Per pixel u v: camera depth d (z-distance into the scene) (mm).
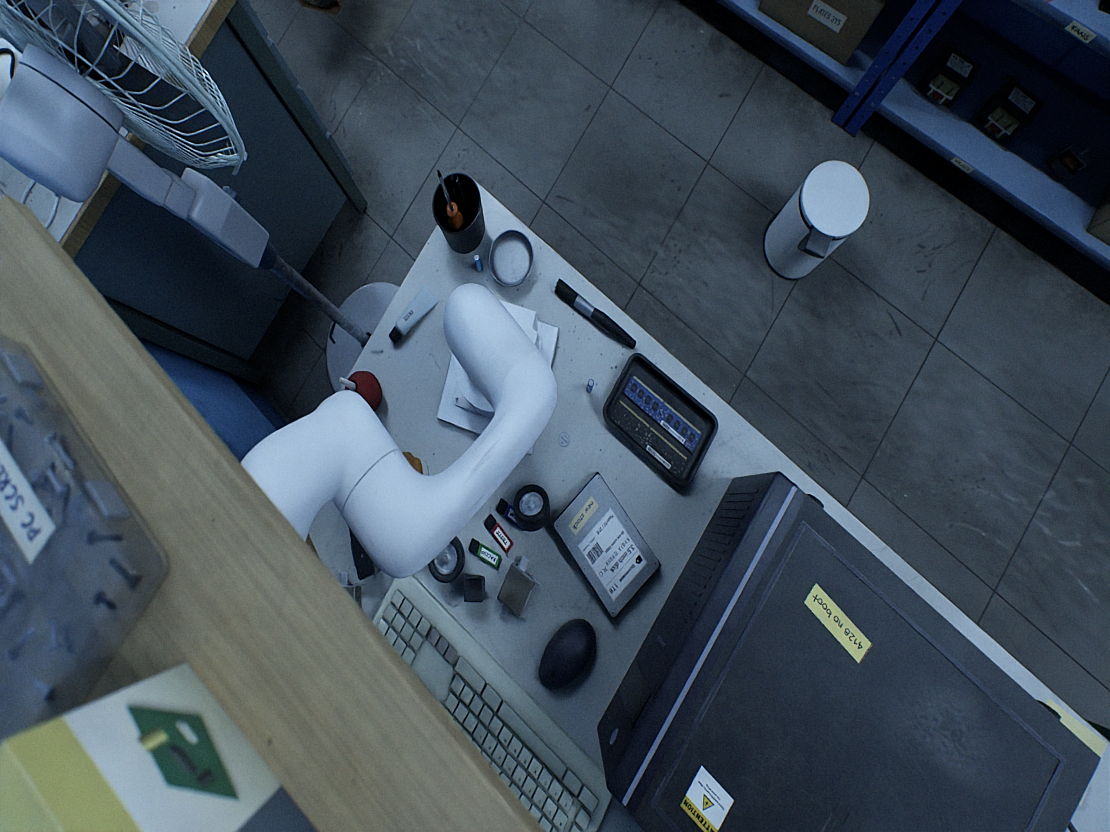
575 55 1864
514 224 937
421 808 263
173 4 1071
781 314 1636
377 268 1863
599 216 1768
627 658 811
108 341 329
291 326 1882
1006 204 1585
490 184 1844
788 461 816
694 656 637
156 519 307
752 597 639
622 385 866
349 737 273
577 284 905
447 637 841
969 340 1547
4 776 193
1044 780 572
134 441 316
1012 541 1460
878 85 1509
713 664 633
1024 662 1417
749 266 1672
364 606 882
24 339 338
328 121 1978
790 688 620
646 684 686
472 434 896
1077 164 1398
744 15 1660
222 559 297
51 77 627
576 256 1761
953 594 1464
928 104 1522
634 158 1778
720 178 1725
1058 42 1435
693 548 818
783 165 1700
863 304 1605
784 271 1619
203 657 291
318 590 287
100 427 321
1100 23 1103
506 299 920
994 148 1478
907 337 1573
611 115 1812
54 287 340
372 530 504
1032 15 1434
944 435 1522
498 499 874
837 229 1377
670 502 833
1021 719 582
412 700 271
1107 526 1432
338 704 277
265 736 280
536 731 802
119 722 235
